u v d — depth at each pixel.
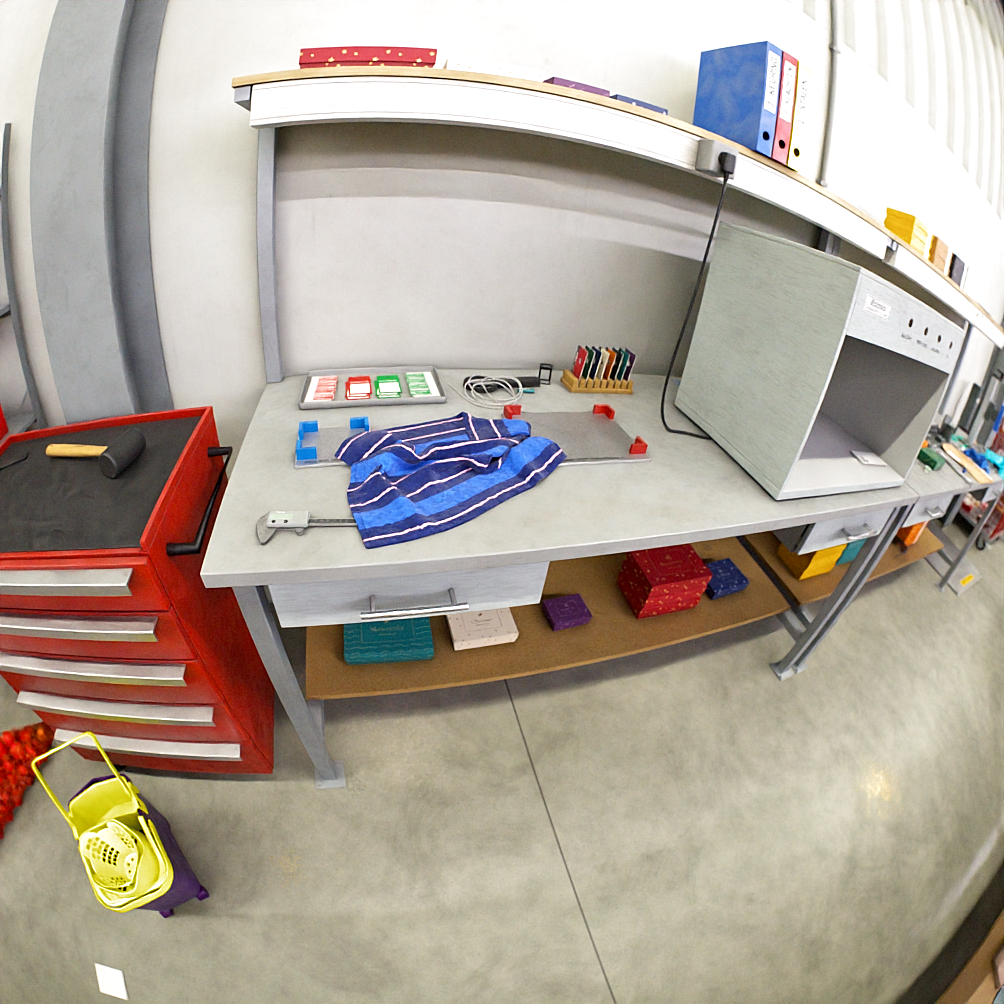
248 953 0.662
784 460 0.856
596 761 1.287
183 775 1.040
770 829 1.053
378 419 0.994
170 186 0.786
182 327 1.012
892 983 0.410
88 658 0.630
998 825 0.724
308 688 1.168
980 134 0.911
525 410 1.096
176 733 0.821
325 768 1.088
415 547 0.688
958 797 0.939
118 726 0.772
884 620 1.810
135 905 0.506
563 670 1.566
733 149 0.713
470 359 1.293
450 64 0.627
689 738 1.354
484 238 1.096
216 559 0.614
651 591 1.407
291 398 1.048
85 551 0.536
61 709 0.653
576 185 1.051
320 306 1.098
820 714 1.402
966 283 1.511
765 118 0.694
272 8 0.573
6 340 0.799
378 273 1.088
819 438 1.149
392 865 0.971
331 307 1.108
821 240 1.221
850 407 1.221
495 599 0.805
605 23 0.757
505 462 0.875
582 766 1.272
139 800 0.741
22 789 0.719
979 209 1.211
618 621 1.484
